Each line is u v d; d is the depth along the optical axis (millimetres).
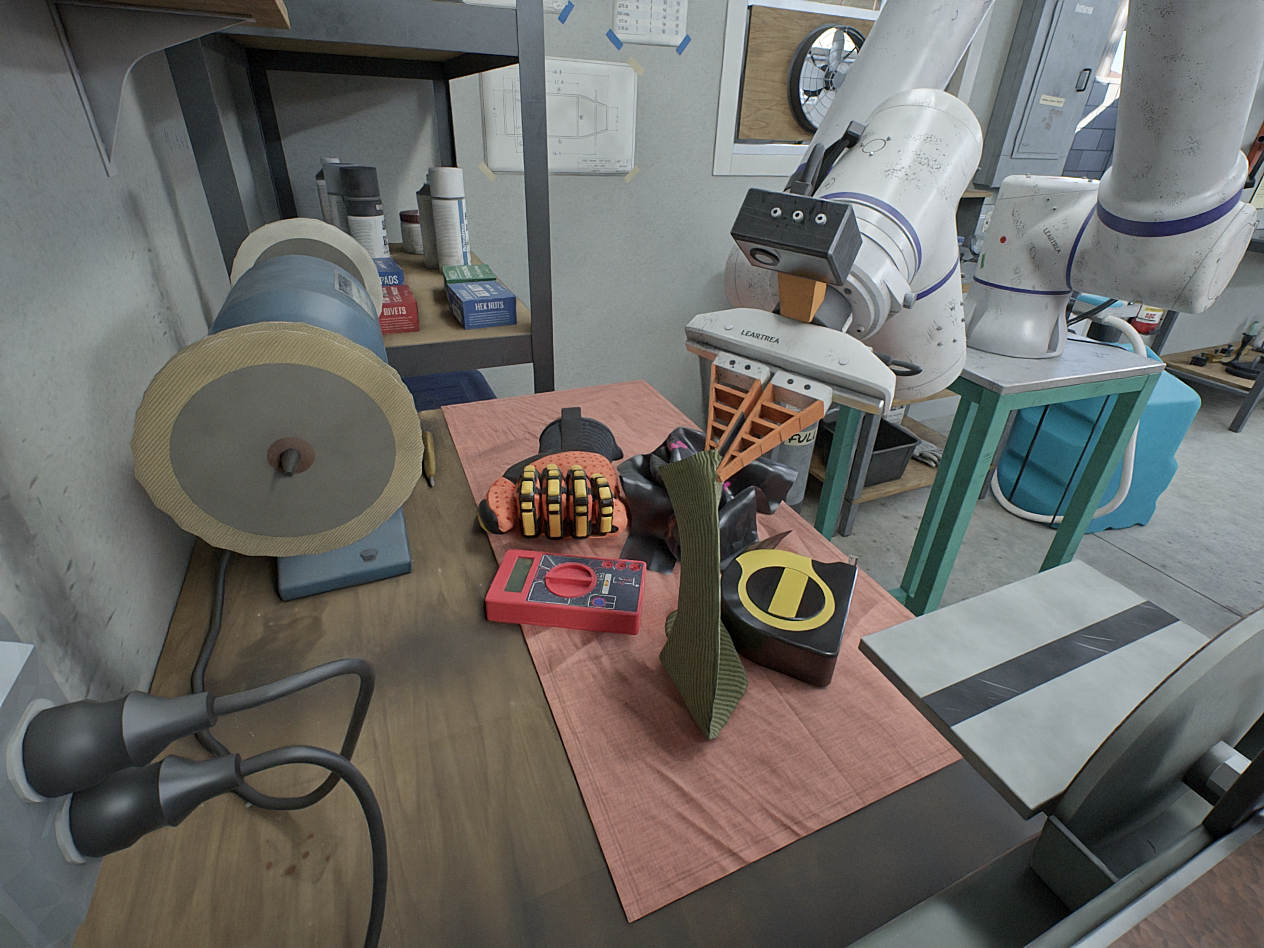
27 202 399
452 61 1335
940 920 239
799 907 335
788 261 372
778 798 388
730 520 586
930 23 591
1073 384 1001
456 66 1303
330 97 1406
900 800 390
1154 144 758
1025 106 2130
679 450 603
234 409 333
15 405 347
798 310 414
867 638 300
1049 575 348
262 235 634
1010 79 2116
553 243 1767
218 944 311
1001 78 2144
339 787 385
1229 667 212
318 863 346
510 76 1531
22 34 433
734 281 668
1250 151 2921
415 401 1188
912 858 360
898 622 531
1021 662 290
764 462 657
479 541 613
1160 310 3029
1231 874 172
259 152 1398
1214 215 801
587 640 499
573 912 329
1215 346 3614
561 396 933
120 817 226
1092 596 334
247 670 461
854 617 534
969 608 322
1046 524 2260
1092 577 348
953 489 1062
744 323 439
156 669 461
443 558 587
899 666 285
